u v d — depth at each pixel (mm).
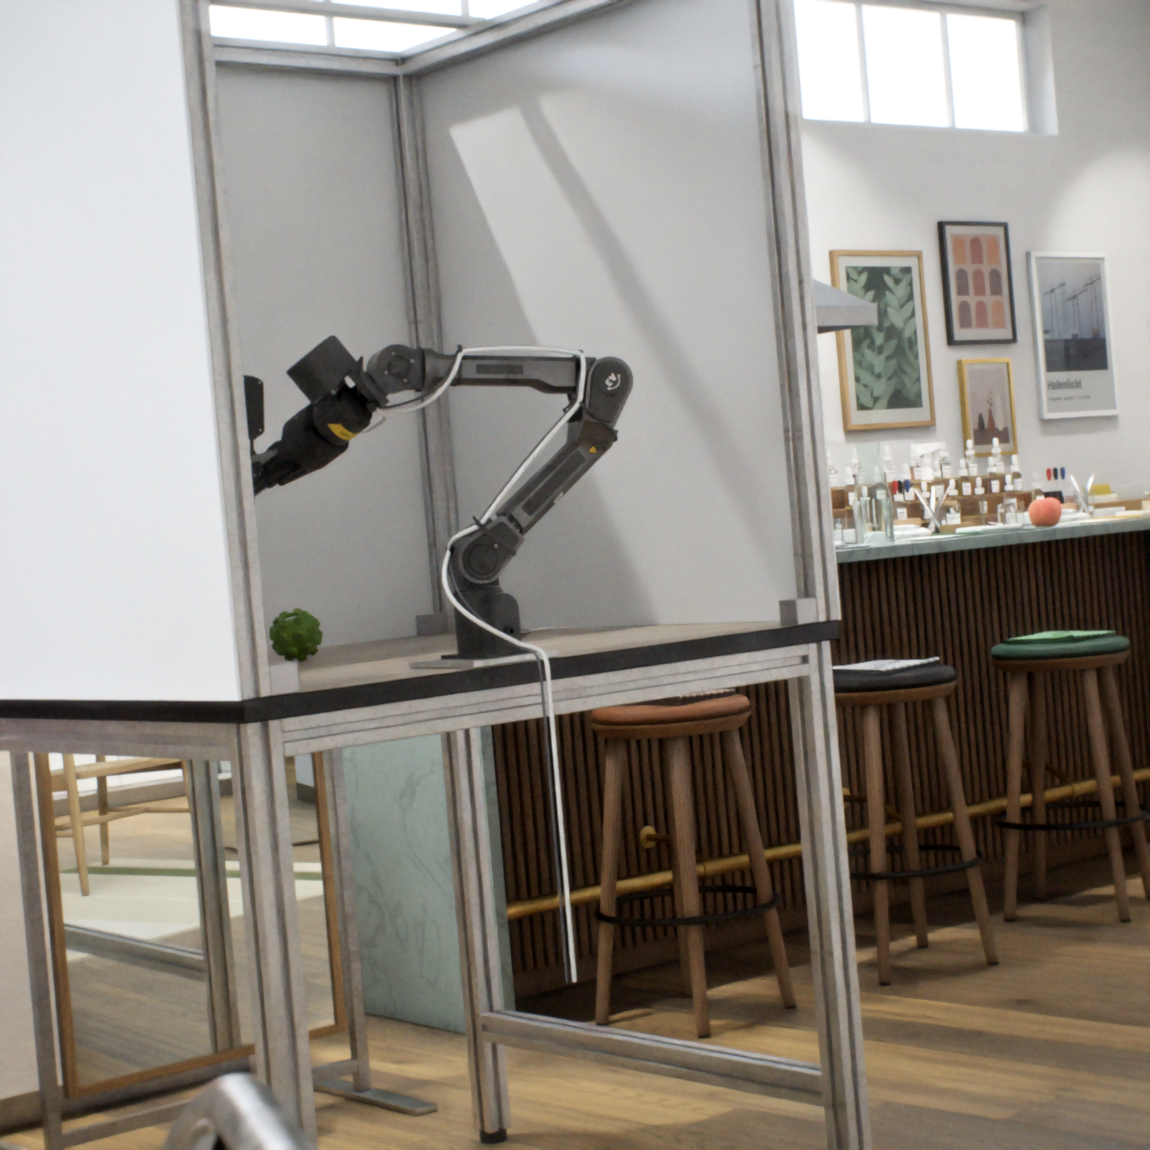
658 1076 4209
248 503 2587
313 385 2815
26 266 2869
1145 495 7849
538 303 3656
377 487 3805
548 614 3699
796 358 3176
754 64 3193
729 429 3346
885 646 5742
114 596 2765
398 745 4802
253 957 2616
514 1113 4032
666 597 3479
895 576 5780
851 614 5666
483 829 3851
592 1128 3888
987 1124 3709
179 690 2665
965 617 5928
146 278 2647
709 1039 4468
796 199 3187
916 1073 4072
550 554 3683
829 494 3207
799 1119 3834
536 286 3656
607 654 2928
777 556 3291
